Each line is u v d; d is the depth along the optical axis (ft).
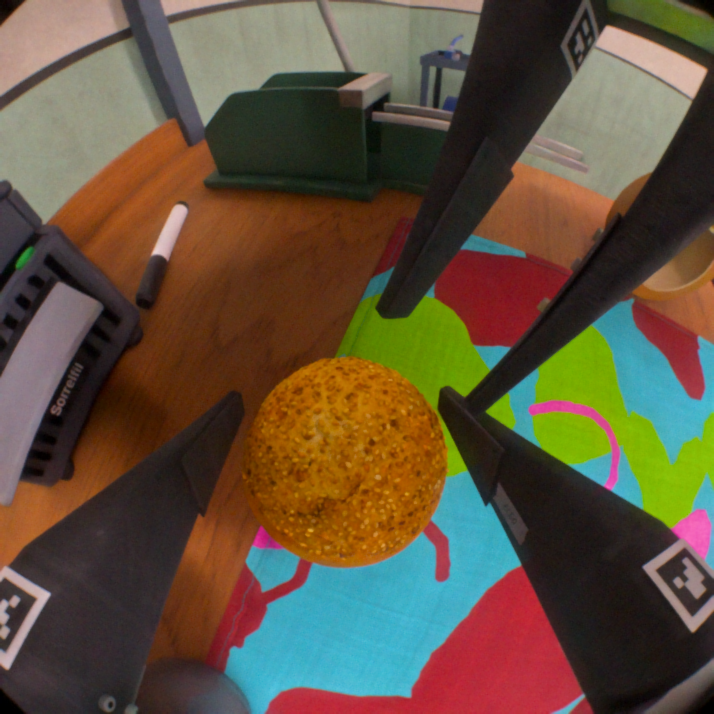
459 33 2.947
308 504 0.241
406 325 0.581
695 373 0.481
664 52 1.365
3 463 0.206
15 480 0.207
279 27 1.284
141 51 0.645
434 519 0.419
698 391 0.459
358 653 0.319
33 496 0.418
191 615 0.343
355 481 0.241
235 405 0.287
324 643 0.328
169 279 0.696
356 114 0.568
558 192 0.823
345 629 0.340
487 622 0.328
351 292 0.630
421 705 0.260
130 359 0.587
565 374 0.514
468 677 0.280
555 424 0.472
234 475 0.467
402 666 0.303
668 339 0.533
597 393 0.490
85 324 0.307
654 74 1.809
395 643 0.325
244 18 1.010
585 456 0.438
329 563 0.256
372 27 2.267
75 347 0.298
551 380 0.511
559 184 0.851
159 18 0.544
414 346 0.560
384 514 0.239
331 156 0.706
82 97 0.582
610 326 0.560
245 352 0.577
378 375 0.292
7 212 0.254
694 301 0.594
